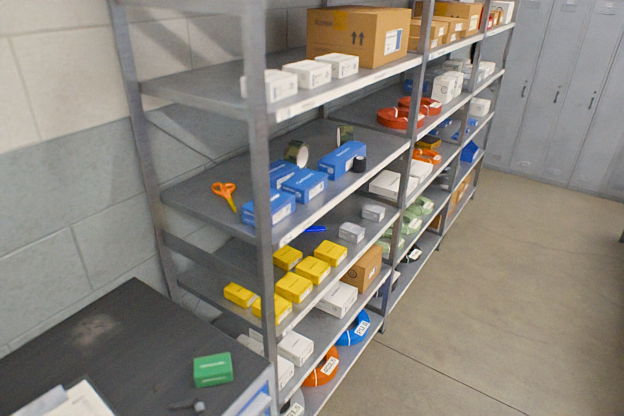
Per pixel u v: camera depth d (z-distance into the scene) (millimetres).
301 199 1246
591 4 3355
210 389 979
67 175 1051
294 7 1616
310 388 1904
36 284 1065
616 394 2045
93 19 986
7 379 977
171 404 940
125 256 1287
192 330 1139
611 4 3279
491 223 3479
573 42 3540
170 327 1146
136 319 1167
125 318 1169
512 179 4248
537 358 2243
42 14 890
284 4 1559
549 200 3867
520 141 4150
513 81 3952
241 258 1582
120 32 1012
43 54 917
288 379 1510
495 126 4229
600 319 2511
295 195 1252
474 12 2121
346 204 1967
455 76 2327
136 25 1085
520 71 3879
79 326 1135
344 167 1431
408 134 1782
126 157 1185
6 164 920
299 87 1086
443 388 2071
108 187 1164
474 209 3680
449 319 2496
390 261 2142
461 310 2565
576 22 3466
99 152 1108
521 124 4076
